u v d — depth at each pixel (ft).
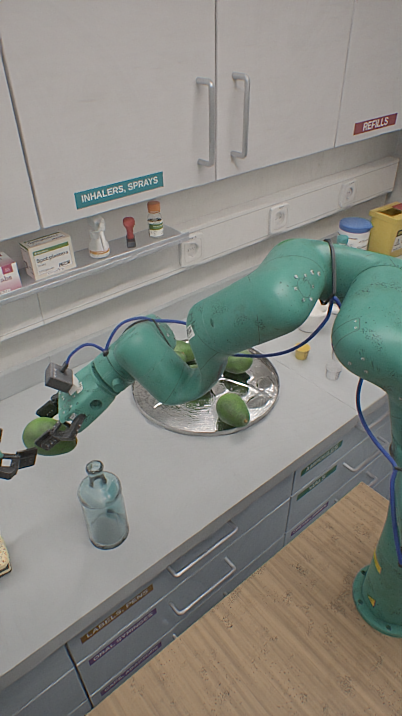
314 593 2.773
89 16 2.138
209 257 4.635
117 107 2.409
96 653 3.100
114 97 2.377
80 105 2.291
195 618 3.876
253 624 2.644
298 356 4.345
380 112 3.756
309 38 2.977
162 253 4.247
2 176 2.217
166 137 2.663
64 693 3.076
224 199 4.645
